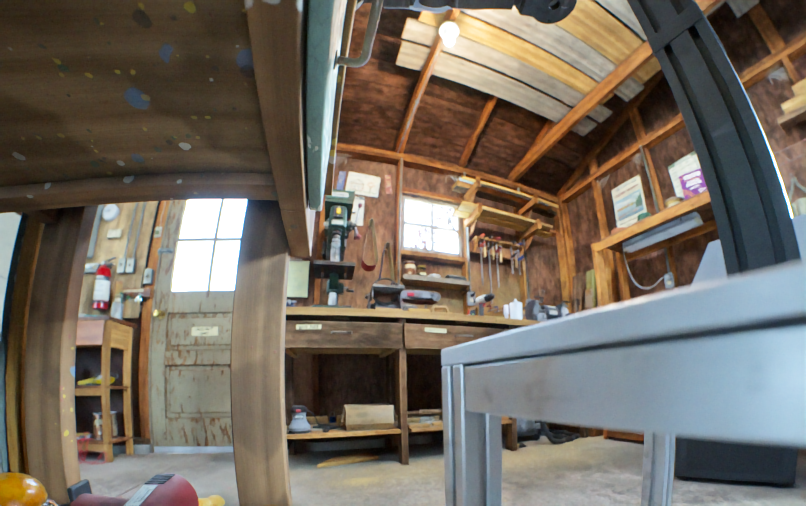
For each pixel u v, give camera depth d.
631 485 1.092
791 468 0.726
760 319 0.068
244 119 0.220
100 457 1.166
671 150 1.784
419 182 2.458
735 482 0.910
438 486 1.270
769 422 0.066
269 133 0.220
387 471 1.506
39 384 0.277
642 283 2.238
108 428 1.198
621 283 2.212
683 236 1.720
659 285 2.089
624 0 0.953
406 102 1.962
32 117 0.115
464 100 2.006
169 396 1.607
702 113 0.182
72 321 0.319
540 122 2.237
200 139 0.227
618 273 2.231
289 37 0.133
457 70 1.590
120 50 0.108
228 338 1.785
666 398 0.100
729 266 0.185
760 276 0.066
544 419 0.164
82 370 1.291
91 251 1.306
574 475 1.310
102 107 0.143
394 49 1.545
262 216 0.447
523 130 2.313
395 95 1.890
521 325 1.933
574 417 0.143
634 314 0.110
